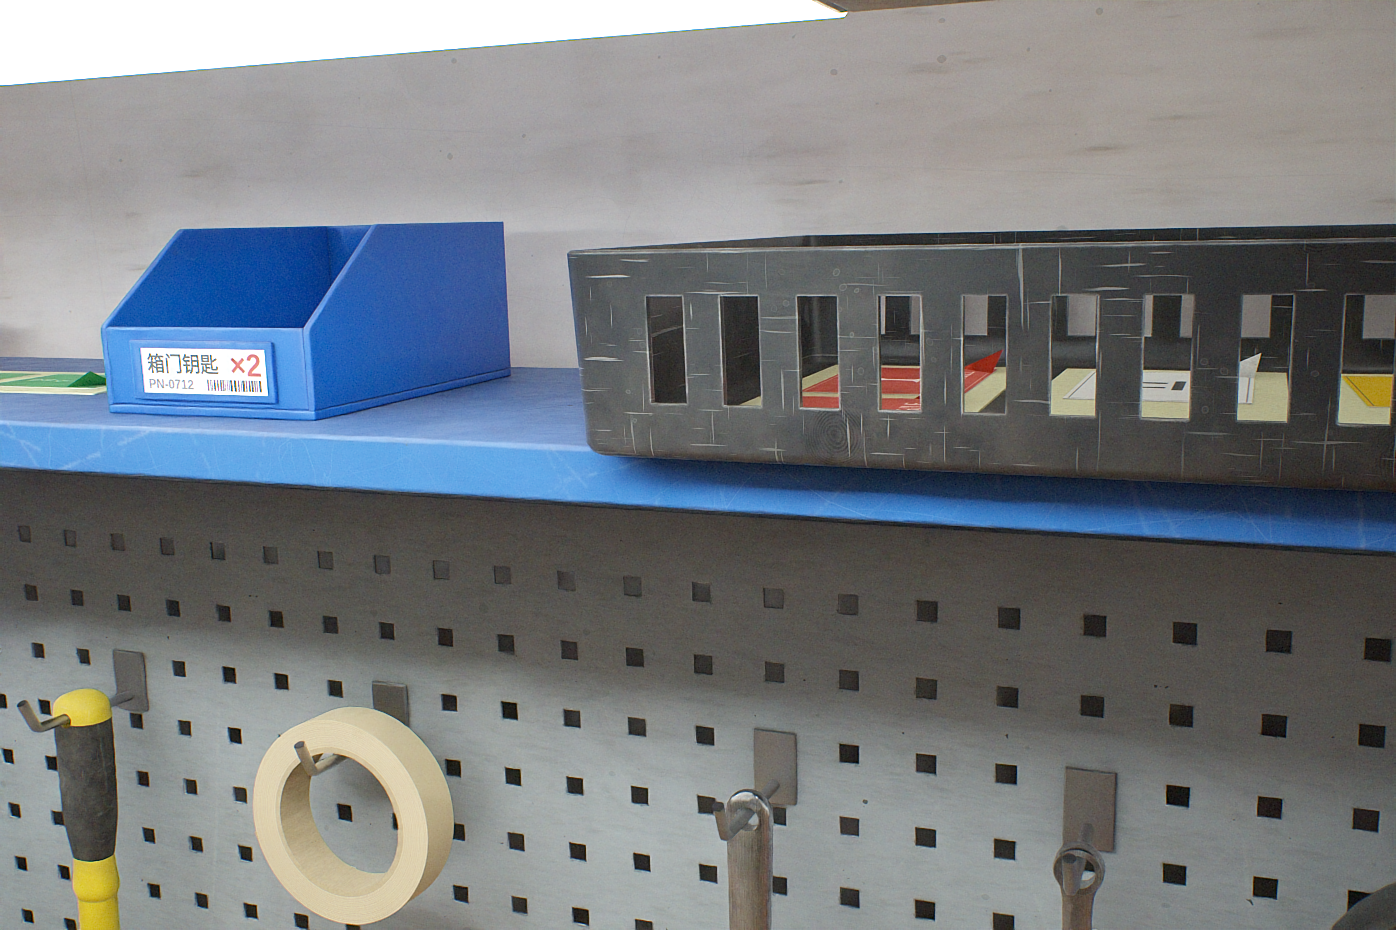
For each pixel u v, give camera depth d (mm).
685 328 403
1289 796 582
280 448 494
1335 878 581
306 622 767
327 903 722
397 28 264
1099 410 364
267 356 521
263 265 639
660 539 674
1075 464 369
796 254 385
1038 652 612
